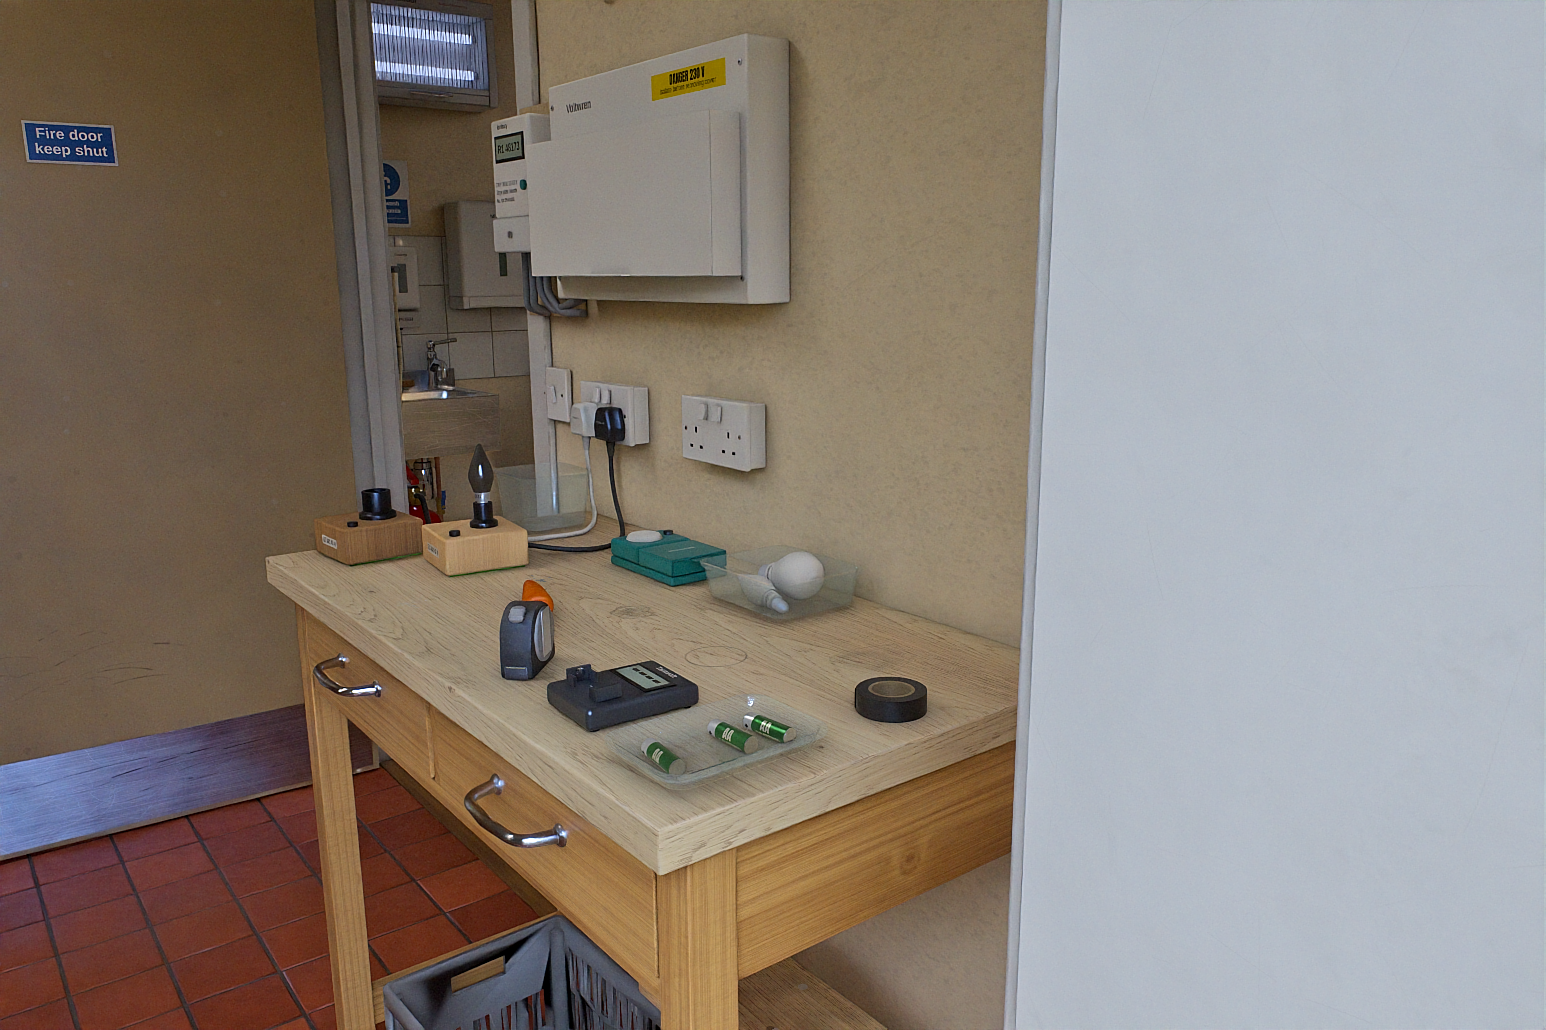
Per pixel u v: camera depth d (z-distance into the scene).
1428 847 0.328
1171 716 0.390
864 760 0.900
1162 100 0.362
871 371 1.278
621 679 1.013
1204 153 0.353
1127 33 0.368
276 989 2.012
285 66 2.497
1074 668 0.421
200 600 2.584
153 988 2.016
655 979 0.889
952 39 1.122
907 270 1.213
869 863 0.951
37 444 2.353
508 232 1.753
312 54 2.524
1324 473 0.337
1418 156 0.305
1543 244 0.285
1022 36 1.056
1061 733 0.430
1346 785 0.345
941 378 1.195
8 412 2.315
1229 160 0.347
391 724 1.312
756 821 0.839
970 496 1.186
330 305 2.636
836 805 0.888
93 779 2.520
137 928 2.206
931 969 1.337
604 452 1.784
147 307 2.424
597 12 1.627
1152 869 0.405
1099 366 0.394
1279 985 0.372
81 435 2.395
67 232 2.320
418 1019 1.701
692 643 1.179
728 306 1.475
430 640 1.194
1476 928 0.321
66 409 2.372
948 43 1.127
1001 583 1.168
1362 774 0.340
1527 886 0.309
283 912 2.255
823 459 1.365
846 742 0.928
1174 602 0.383
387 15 3.379
